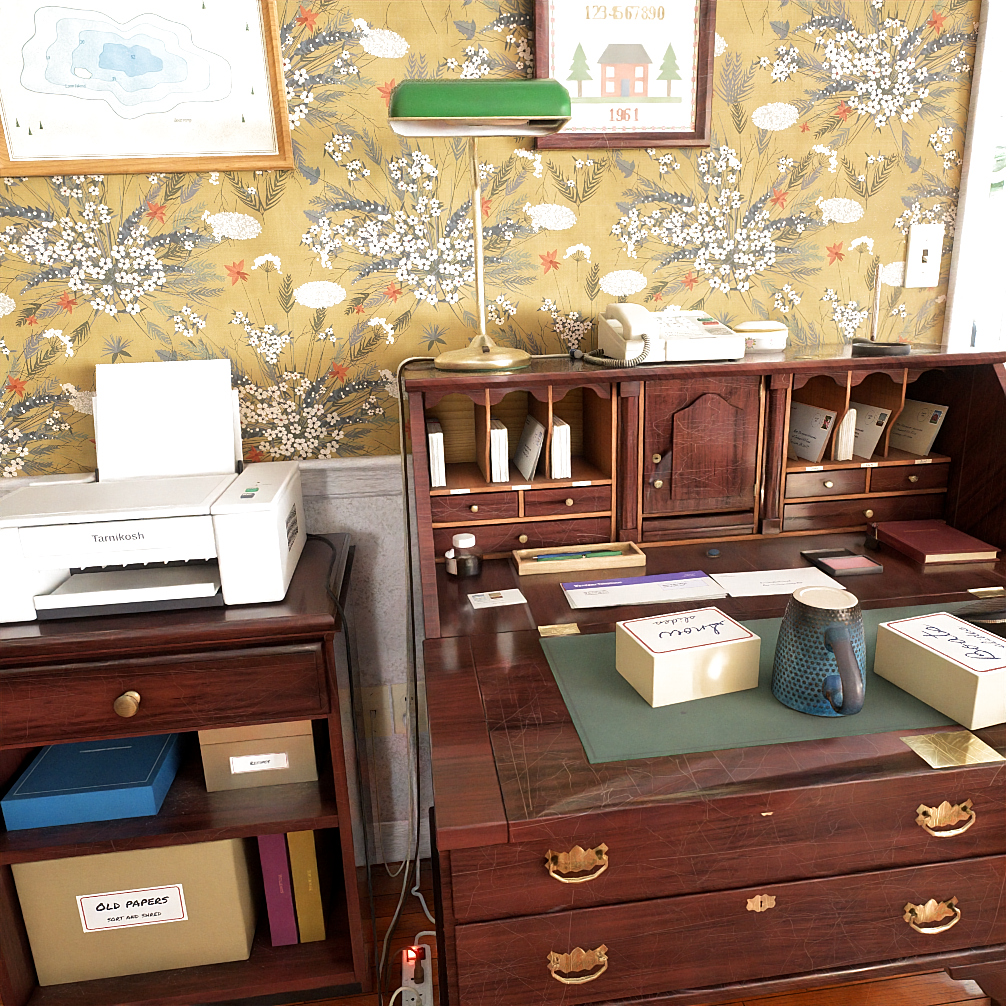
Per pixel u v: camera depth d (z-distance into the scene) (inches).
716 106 52.80
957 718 28.84
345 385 54.47
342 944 50.67
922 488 51.66
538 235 53.50
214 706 41.77
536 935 42.95
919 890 45.75
